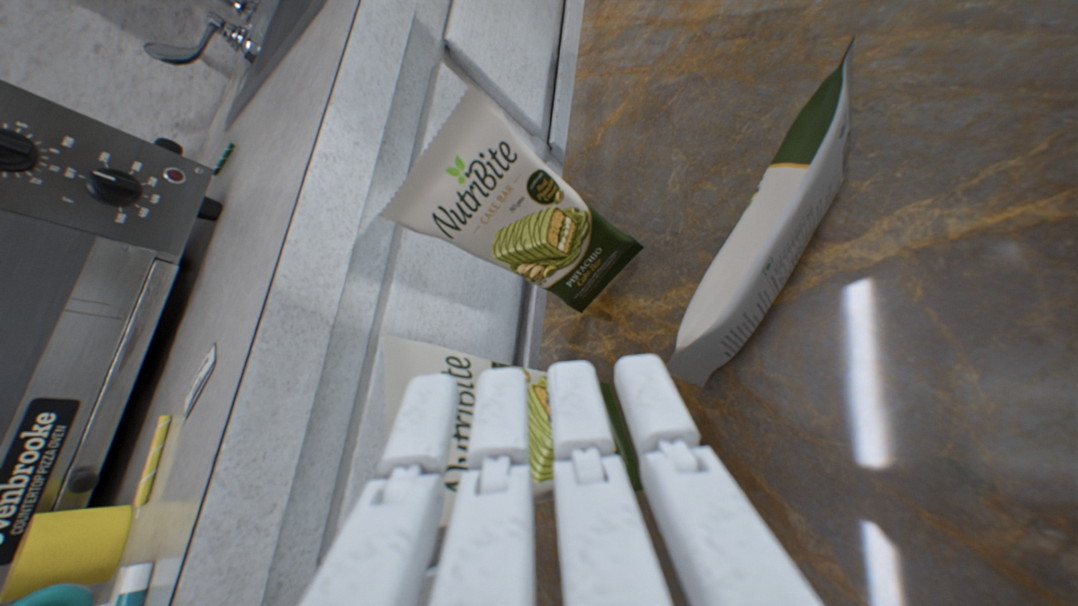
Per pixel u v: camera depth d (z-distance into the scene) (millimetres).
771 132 273
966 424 179
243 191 356
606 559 58
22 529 278
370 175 282
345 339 287
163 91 668
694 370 227
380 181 320
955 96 215
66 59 584
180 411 271
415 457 84
